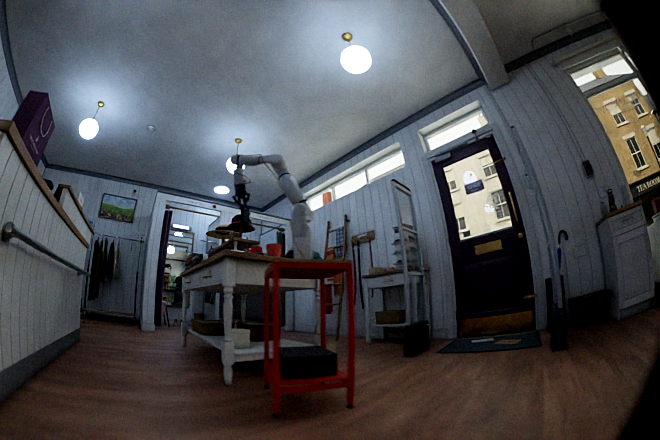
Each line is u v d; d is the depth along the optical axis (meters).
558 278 0.789
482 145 1.953
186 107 2.686
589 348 0.449
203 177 4.457
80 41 1.362
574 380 0.337
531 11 0.717
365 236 3.256
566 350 0.611
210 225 5.069
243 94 2.563
